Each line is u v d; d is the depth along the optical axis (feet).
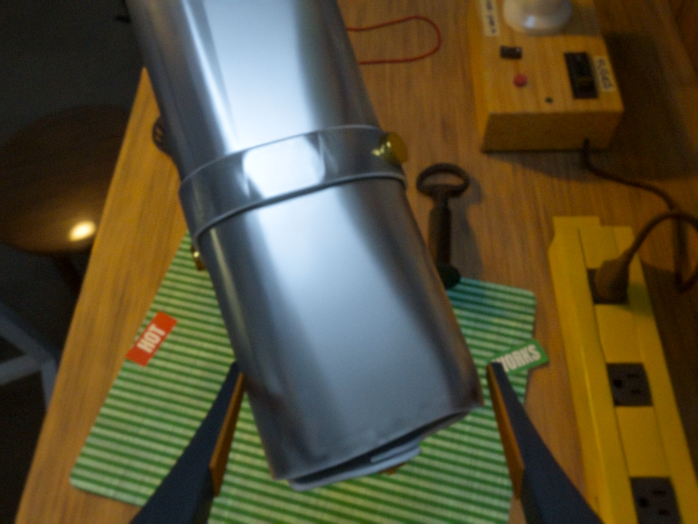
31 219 3.172
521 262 1.854
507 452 0.520
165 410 1.658
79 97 6.528
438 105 2.204
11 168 3.359
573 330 1.618
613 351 1.554
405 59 2.318
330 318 0.573
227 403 0.552
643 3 2.439
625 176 1.978
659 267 1.824
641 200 1.951
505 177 2.023
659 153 2.046
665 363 1.533
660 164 2.022
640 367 1.526
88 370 1.737
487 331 1.734
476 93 2.145
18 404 4.791
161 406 1.664
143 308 1.832
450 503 1.504
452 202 1.981
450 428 1.598
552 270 1.816
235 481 1.554
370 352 0.571
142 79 2.344
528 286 1.811
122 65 6.757
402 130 2.150
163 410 1.658
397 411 0.562
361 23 2.454
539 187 1.996
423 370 0.573
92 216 3.164
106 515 1.534
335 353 0.567
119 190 2.069
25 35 7.098
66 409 1.681
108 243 1.959
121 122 3.501
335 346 0.568
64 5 7.353
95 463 1.593
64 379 1.726
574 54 2.012
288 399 0.558
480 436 1.584
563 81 1.965
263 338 0.570
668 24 2.369
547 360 1.680
